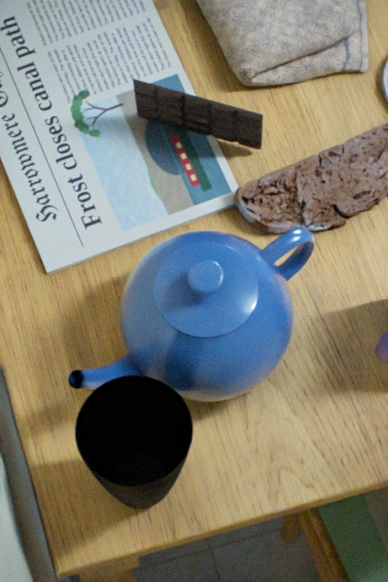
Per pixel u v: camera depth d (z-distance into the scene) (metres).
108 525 1.377
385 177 1.484
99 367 1.350
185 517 1.379
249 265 1.345
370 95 1.532
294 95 1.532
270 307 1.345
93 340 1.440
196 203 1.483
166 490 1.316
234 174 1.501
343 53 1.530
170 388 1.274
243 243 1.371
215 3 1.537
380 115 1.524
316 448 1.401
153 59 1.540
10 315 1.450
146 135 1.510
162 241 1.476
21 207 1.482
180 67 1.537
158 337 1.336
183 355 1.332
